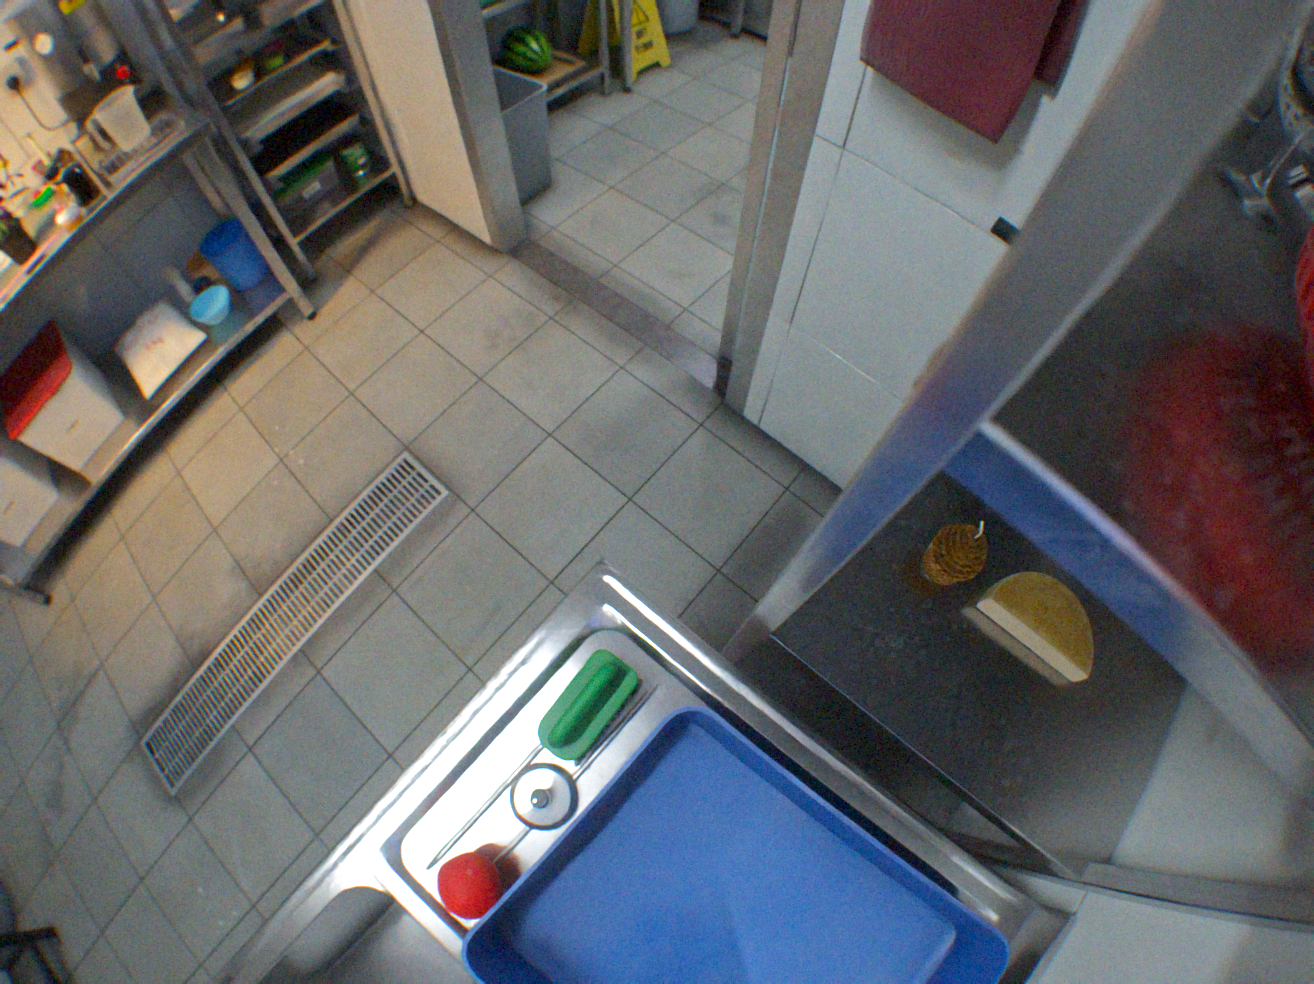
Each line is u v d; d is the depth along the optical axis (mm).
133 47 1045
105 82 893
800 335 1246
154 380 1495
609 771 545
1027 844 462
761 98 964
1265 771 325
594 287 1848
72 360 1263
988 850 617
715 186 2051
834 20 649
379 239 1953
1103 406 181
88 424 1357
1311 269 154
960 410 177
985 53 503
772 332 1304
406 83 1441
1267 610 152
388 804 518
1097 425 178
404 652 1413
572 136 2173
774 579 1497
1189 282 211
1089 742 485
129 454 1621
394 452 1622
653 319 1800
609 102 2277
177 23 1106
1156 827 415
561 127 2200
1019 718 497
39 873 1075
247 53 1375
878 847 430
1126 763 475
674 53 2468
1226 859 307
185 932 1089
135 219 1440
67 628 1386
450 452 1622
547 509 1562
